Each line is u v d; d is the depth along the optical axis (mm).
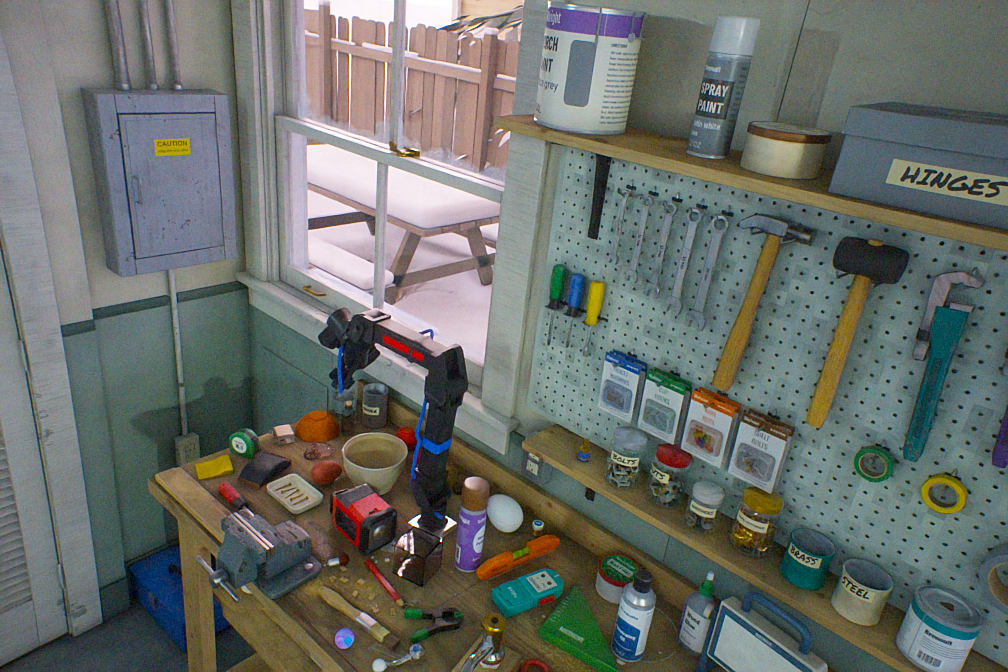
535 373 1739
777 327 1316
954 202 933
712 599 1482
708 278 1355
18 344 2073
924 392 1148
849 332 1194
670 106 1373
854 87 1166
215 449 2758
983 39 1055
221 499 1800
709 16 1287
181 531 1921
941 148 925
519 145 1607
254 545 1489
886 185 976
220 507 1754
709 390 1438
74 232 2070
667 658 1504
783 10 1207
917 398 1158
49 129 1945
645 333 1503
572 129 1286
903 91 1125
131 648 2490
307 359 2458
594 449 1666
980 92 1068
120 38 2021
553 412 1731
